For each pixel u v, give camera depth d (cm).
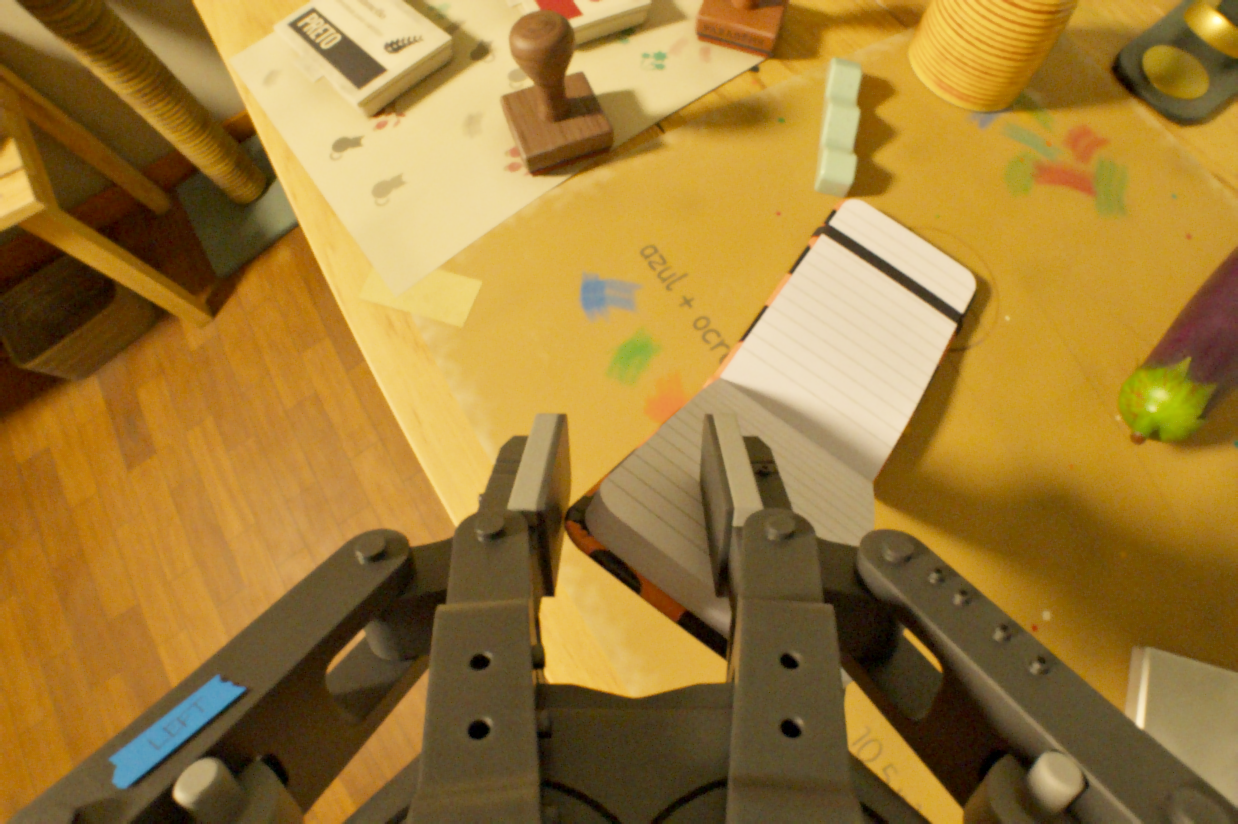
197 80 99.6
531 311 23.4
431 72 26.6
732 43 27.0
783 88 26.8
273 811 5.7
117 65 74.2
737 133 26.0
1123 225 25.3
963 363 23.1
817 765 5.3
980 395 22.7
